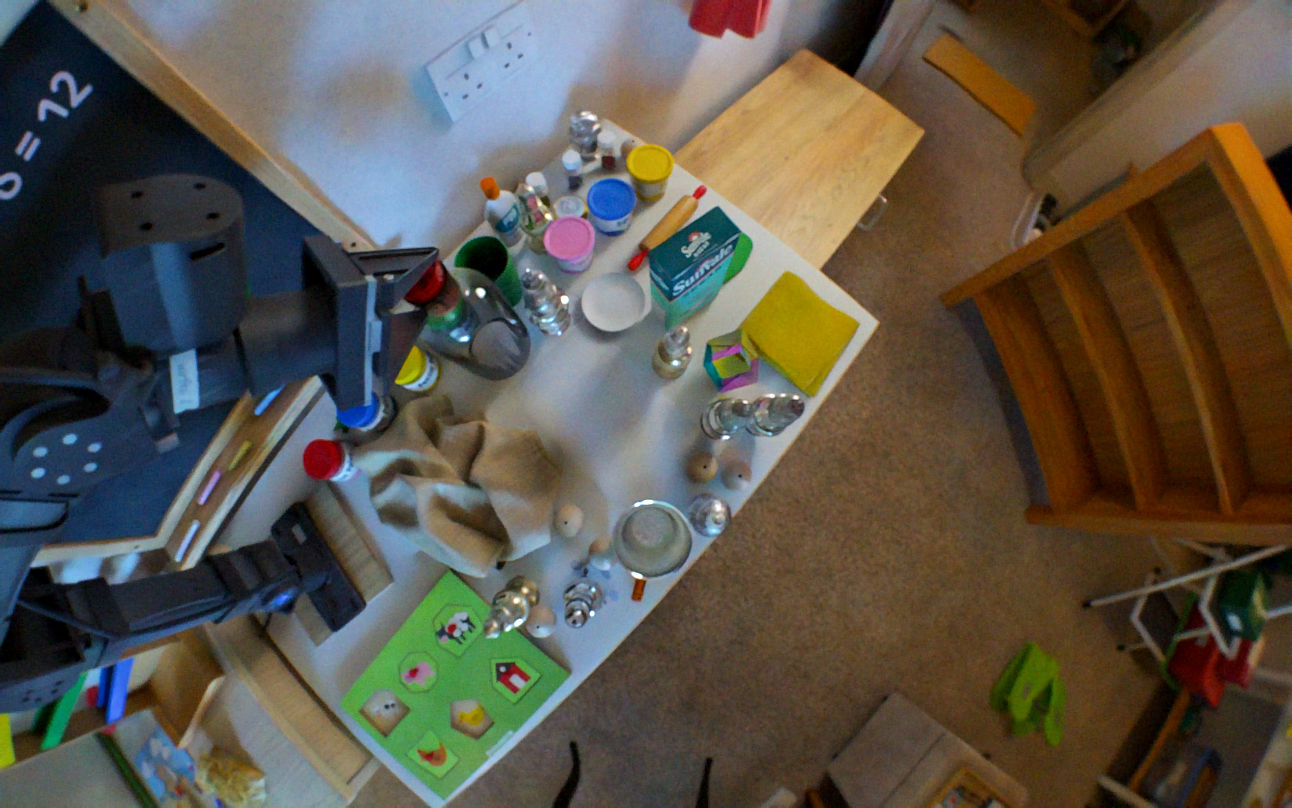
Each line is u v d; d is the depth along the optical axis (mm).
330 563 482
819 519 1191
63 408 99
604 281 560
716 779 1041
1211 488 610
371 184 409
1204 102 612
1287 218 318
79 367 102
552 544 506
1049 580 1117
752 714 1083
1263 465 465
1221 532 487
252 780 350
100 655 171
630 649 1131
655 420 532
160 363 143
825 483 1210
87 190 166
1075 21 1674
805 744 1056
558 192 596
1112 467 960
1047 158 1273
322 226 376
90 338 104
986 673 1068
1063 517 996
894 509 1189
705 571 1170
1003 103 1509
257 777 359
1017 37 1646
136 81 154
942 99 1505
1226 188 362
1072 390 1071
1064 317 1032
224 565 320
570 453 525
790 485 1211
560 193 596
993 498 1183
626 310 555
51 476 98
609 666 1121
